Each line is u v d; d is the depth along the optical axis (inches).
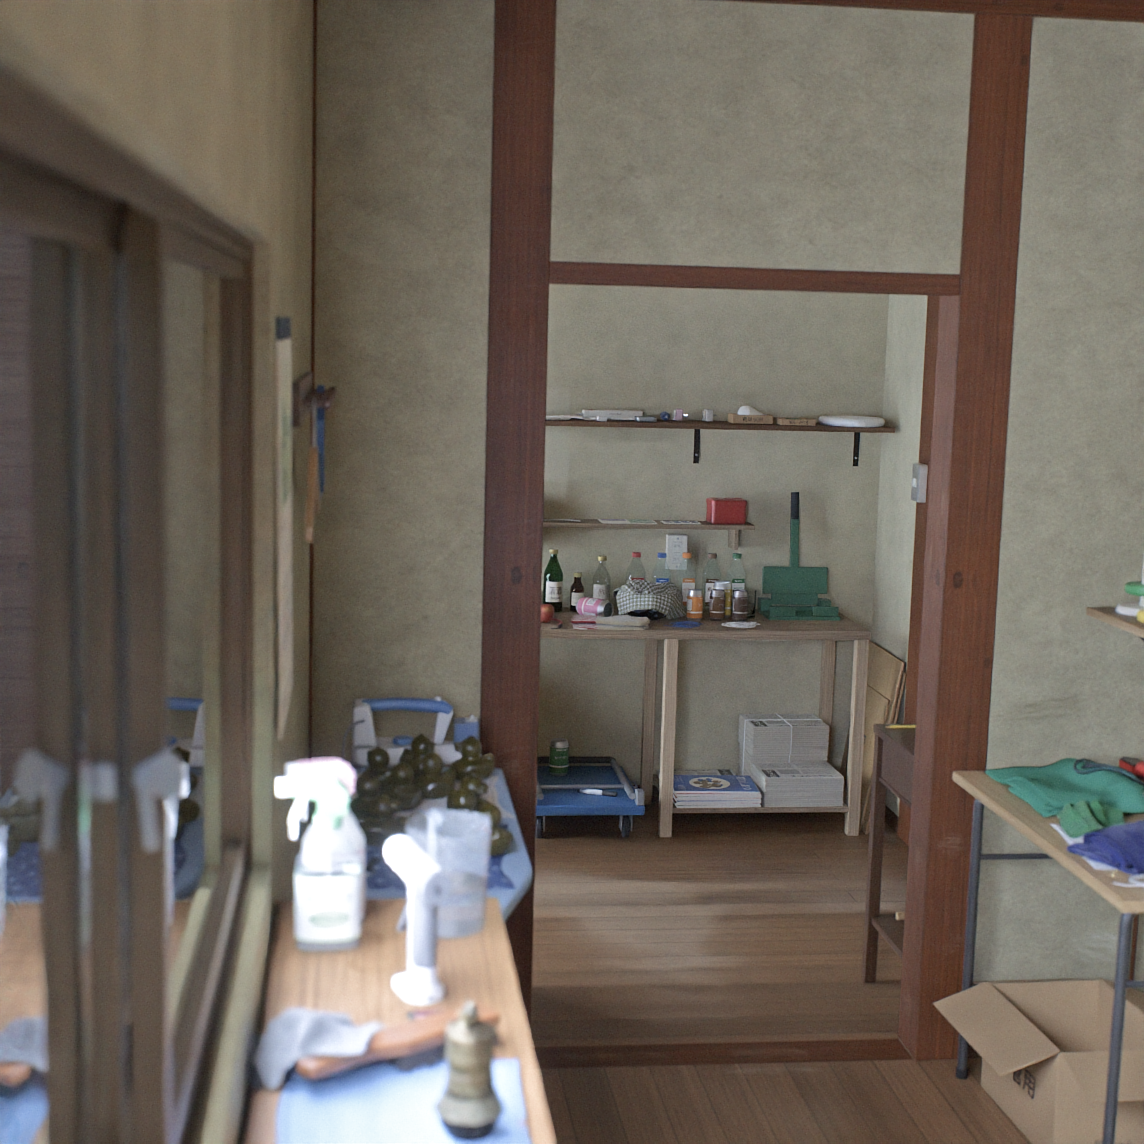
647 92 143.50
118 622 50.05
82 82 27.41
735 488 238.47
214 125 50.99
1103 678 155.62
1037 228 148.99
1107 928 159.19
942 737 154.30
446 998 78.37
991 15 145.58
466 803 118.44
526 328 144.82
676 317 234.13
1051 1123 139.08
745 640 241.75
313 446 110.32
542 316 144.83
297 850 124.60
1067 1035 154.14
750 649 242.02
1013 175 147.76
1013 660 154.37
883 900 203.41
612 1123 144.42
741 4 143.36
